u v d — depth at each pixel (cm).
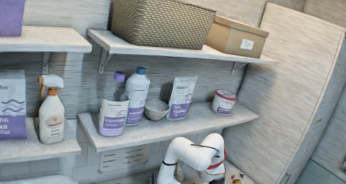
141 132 99.0
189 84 116.0
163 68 118.1
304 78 129.4
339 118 162.4
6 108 63.6
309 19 124.1
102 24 89.4
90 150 110.4
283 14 137.0
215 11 92.0
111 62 99.3
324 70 119.4
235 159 169.2
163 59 115.7
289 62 136.5
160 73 118.3
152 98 122.0
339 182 158.4
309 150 163.2
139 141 93.4
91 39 89.3
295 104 134.3
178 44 89.1
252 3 138.0
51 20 75.9
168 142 143.7
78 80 93.0
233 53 110.8
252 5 138.8
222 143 90.8
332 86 129.2
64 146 76.0
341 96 161.1
